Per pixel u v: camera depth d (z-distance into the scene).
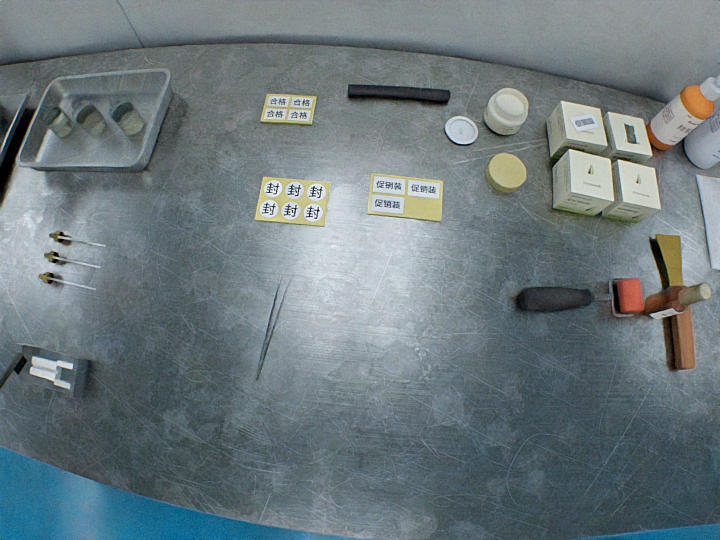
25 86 0.566
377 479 0.418
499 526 0.402
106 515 1.058
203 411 0.434
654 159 0.529
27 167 0.519
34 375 0.432
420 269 0.480
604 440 0.426
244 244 0.487
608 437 0.427
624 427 0.429
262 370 0.448
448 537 0.399
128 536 1.044
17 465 1.082
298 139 0.525
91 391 0.436
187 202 0.501
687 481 0.407
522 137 0.531
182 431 0.427
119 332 0.456
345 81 0.552
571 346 0.457
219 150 0.521
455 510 0.408
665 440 0.423
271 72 0.557
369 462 0.423
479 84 0.554
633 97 0.560
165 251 0.484
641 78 0.558
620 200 0.458
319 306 0.468
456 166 0.517
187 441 0.425
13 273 0.474
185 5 0.525
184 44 0.611
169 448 0.422
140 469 0.413
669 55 0.494
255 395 0.440
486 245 0.489
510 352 0.455
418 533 0.401
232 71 0.558
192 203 0.501
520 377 0.447
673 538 1.040
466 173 0.514
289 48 0.569
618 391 0.441
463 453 0.425
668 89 0.563
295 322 0.463
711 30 0.429
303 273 0.478
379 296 0.472
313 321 0.463
